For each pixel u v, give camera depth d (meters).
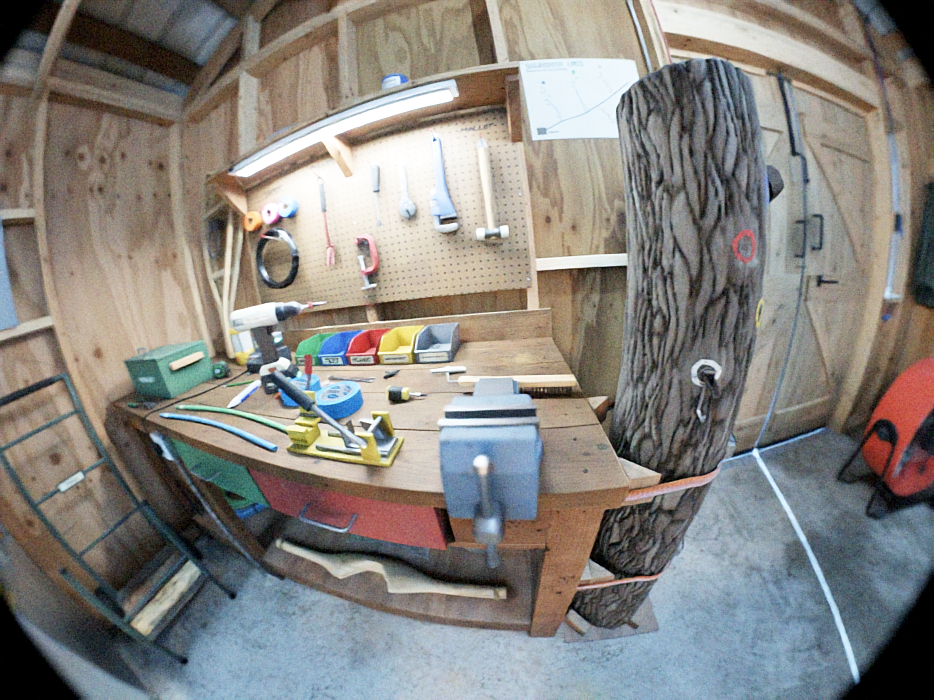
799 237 0.643
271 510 0.919
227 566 0.727
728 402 0.265
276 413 0.535
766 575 0.412
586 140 0.744
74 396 0.406
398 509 0.350
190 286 1.066
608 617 0.478
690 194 0.233
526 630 0.514
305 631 0.544
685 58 0.553
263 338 0.625
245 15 0.637
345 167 0.780
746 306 0.231
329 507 0.386
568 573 0.380
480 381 0.405
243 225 1.013
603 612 0.487
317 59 0.762
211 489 0.587
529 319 0.862
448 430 0.237
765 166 0.205
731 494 0.802
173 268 1.000
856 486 0.420
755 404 0.890
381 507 0.356
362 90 0.794
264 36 0.729
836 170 0.479
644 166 0.279
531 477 0.204
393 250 0.872
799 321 0.736
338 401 0.504
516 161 0.728
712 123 0.184
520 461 0.208
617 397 0.473
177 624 0.392
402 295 0.914
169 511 0.777
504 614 0.526
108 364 0.643
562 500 0.282
